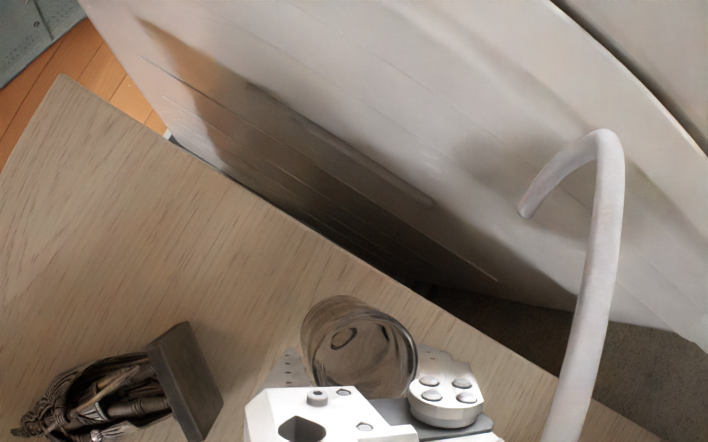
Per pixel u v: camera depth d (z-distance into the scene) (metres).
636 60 0.152
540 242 0.267
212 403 0.240
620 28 0.149
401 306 0.280
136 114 1.016
